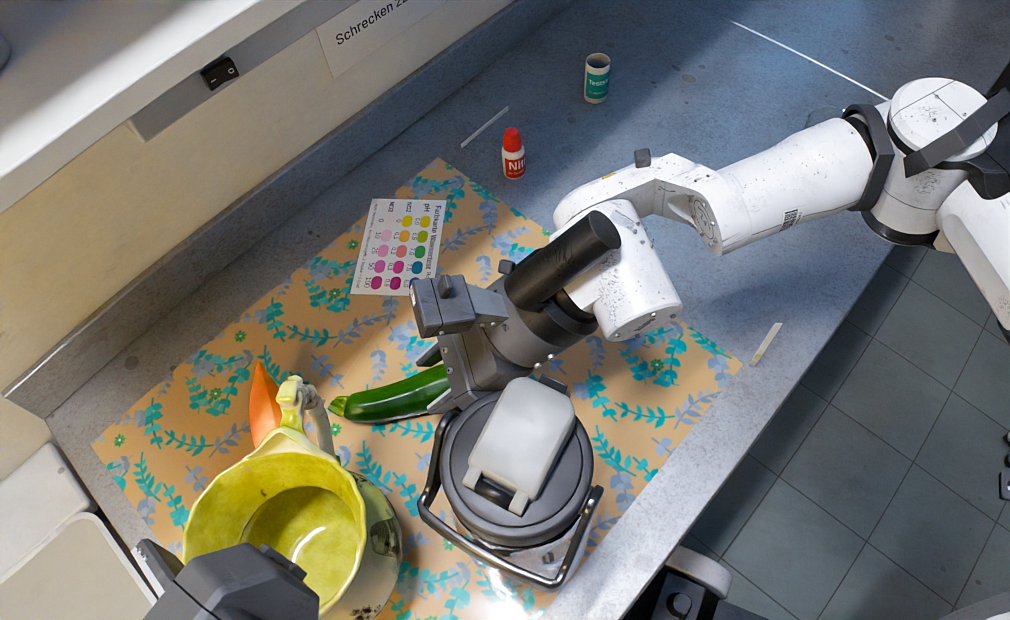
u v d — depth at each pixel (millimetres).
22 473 711
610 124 893
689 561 1246
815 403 1605
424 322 474
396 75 850
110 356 734
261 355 732
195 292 782
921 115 432
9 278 590
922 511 1448
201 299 777
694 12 1012
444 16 853
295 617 222
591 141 878
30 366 664
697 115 893
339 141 822
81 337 685
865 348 1674
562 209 508
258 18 357
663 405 677
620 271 475
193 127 665
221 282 788
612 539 612
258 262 801
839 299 733
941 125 424
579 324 522
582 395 688
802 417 1588
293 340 740
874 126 457
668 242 785
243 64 384
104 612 806
